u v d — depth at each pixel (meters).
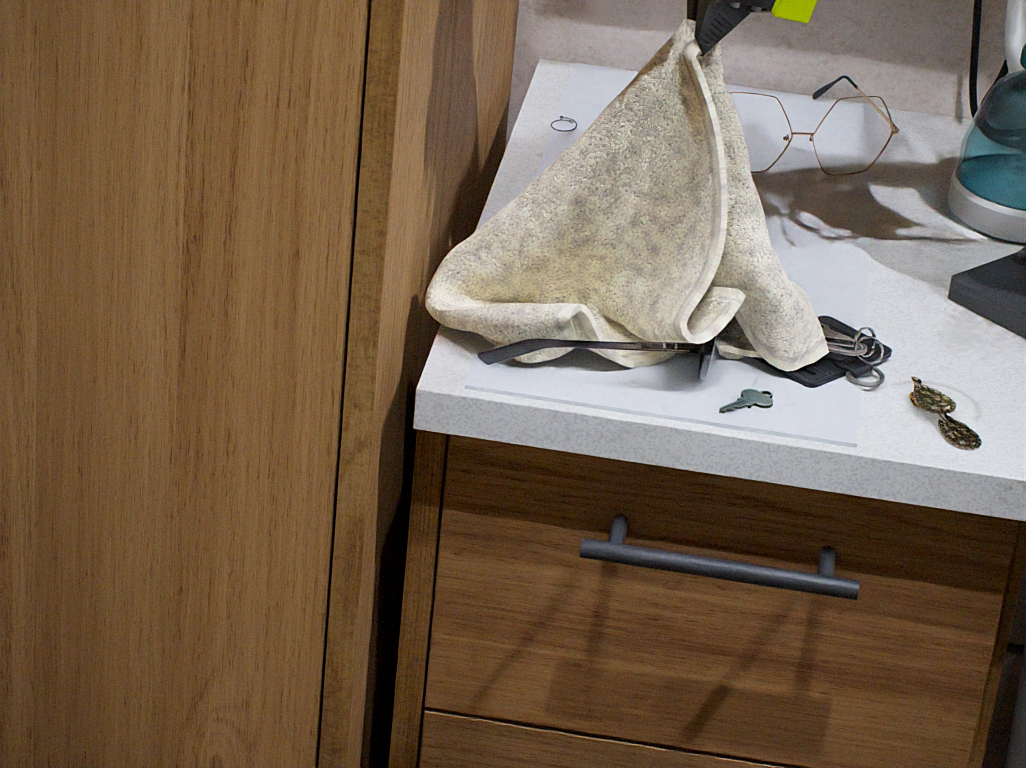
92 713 1.700
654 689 1.696
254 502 1.612
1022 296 1.752
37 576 1.657
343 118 1.489
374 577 1.693
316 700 1.673
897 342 1.711
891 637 1.655
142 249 1.543
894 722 1.684
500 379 1.610
